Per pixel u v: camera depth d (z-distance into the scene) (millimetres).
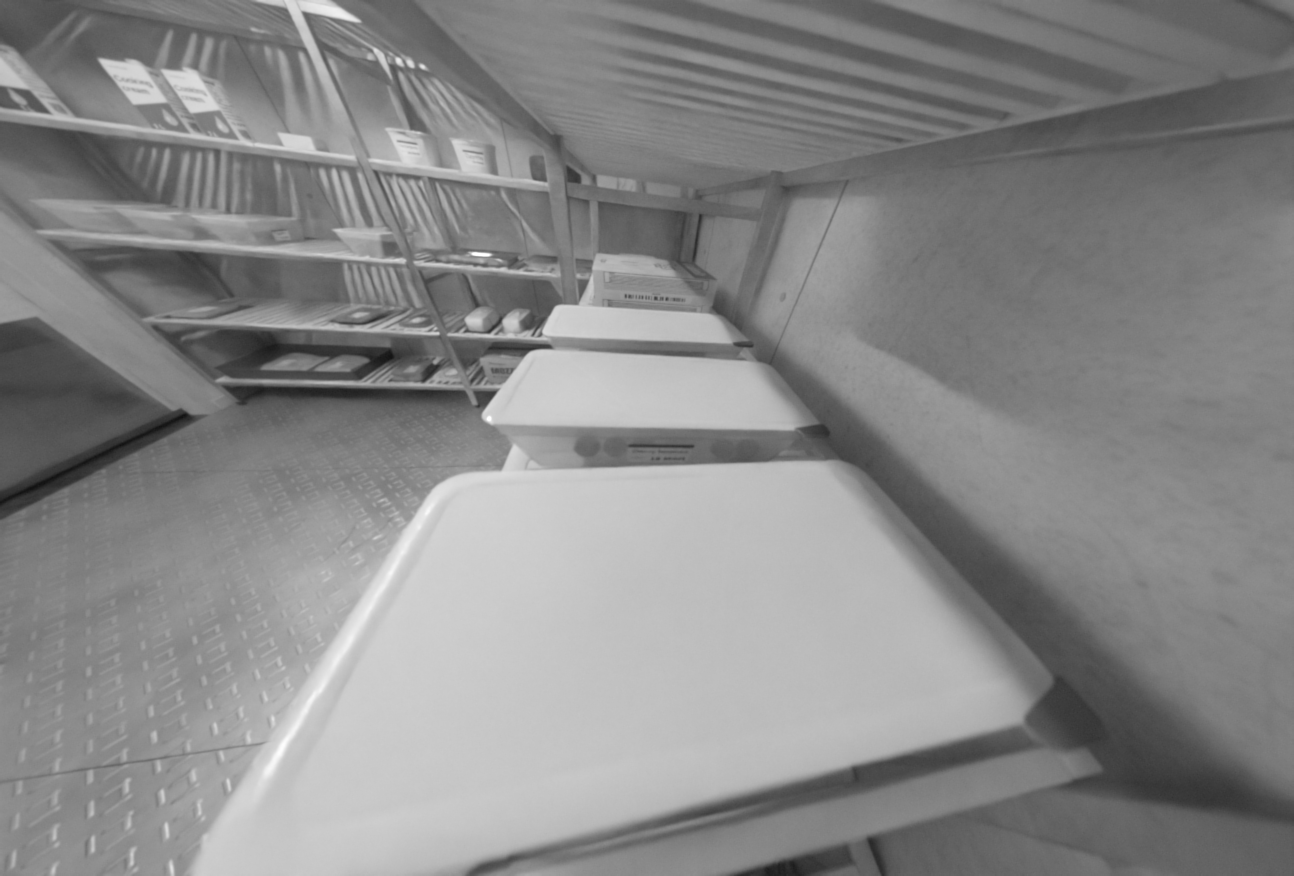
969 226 287
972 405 283
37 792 636
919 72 180
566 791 105
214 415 1601
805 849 156
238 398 1665
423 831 96
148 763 680
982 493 275
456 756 110
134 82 927
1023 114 210
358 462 1445
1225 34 124
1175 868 150
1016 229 253
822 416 496
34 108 940
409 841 94
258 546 1085
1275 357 152
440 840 95
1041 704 140
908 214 349
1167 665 181
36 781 647
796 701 133
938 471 313
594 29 176
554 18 171
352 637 134
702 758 115
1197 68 144
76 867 575
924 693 140
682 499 220
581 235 1653
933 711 134
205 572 1000
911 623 165
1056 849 226
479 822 98
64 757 675
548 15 170
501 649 137
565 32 181
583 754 114
